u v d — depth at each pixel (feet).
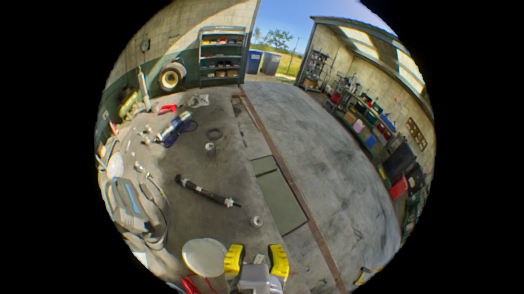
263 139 5.497
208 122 1.605
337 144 6.611
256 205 0.997
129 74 3.004
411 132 5.263
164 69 4.611
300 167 4.829
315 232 2.988
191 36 4.520
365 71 10.077
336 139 6.968
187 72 6.793
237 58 7.774
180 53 5.185
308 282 1.503
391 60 3.245
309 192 4.085
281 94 9.779
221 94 2.266
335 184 4.525
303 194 3.991
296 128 6.665
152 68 4.523
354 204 3.877
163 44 3.616
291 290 0.373
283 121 6.855
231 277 0.168
